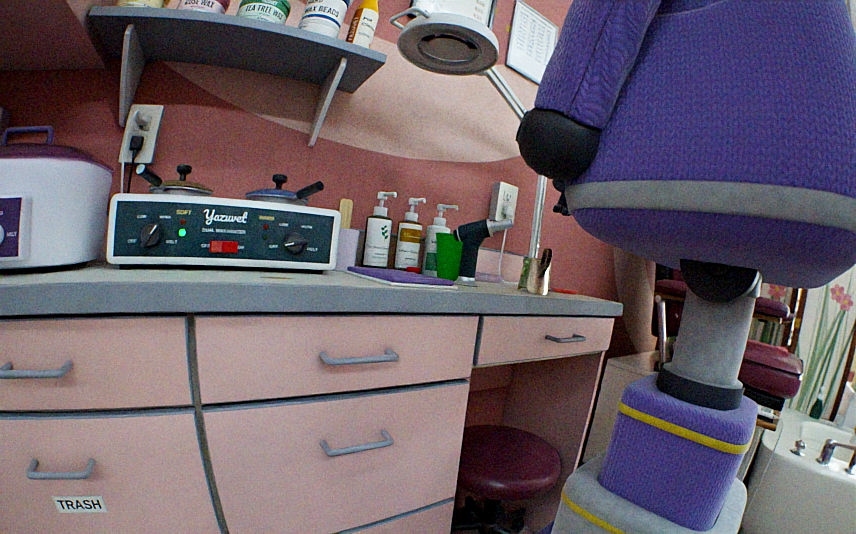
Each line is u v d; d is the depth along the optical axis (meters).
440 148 0.864
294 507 0.461
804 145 0.192
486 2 0.796
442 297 0.541
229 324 0.362
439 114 0.834
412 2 0.665
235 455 0.391
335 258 0.556
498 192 0.987
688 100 0.257
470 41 0.543
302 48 0.465
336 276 0.555
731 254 0.299
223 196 0.572
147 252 0.356
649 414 0.420
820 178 0.189
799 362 1.070
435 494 0.648
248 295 0.360
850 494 0.631
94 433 0.255
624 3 0.231
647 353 1.620
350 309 0.450
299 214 0.496
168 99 0.430
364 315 0.480
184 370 0.333
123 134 0.390
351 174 0.738
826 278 0.285
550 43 0.989
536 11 0.910
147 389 0.303
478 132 0.924
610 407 1.383
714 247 0.299
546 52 0.989
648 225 0.324
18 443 0.168
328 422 0.476
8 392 0.160
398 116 0.767
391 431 0.551
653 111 0.284
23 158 0.155
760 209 0.233
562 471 1.060
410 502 0.611
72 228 0.258
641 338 1.902
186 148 0.492
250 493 0.412
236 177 0.579
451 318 0.578
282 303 0.389
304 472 0.464
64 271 0.266
